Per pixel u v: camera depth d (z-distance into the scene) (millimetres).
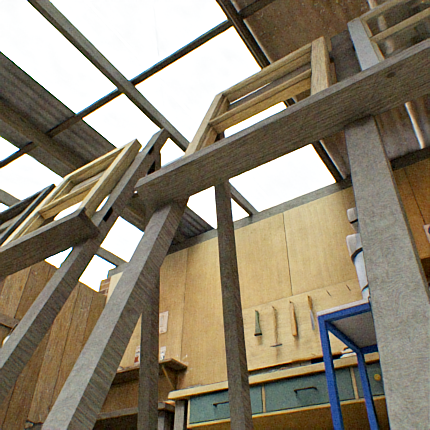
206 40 2822
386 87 831
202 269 4126
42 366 3753
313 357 2375
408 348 417
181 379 3553
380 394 2010
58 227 1213
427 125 3565
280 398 2267
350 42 1332
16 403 3441
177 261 4392
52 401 3718
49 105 3297
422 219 3140
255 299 3582
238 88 1511
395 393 389
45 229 1238
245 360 1129
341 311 1631
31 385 3604
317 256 3473
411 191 3320
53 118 3403
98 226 1258
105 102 3216
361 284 1820
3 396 848
